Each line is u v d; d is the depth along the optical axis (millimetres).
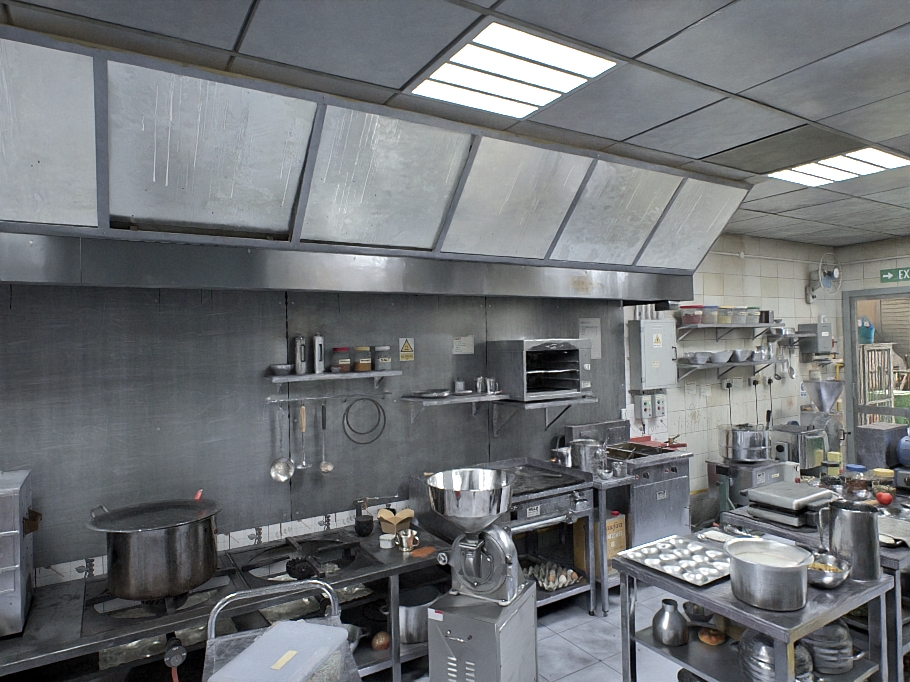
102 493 2718
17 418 2556
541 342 3605
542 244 3200
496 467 3817
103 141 1966
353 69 1997
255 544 3050
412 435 3585
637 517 3656
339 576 2598
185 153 2126
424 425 3631
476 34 1782
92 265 2154
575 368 3815
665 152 2972
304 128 2233
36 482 2587
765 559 1895
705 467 5111
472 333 3835
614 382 4529
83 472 2680
